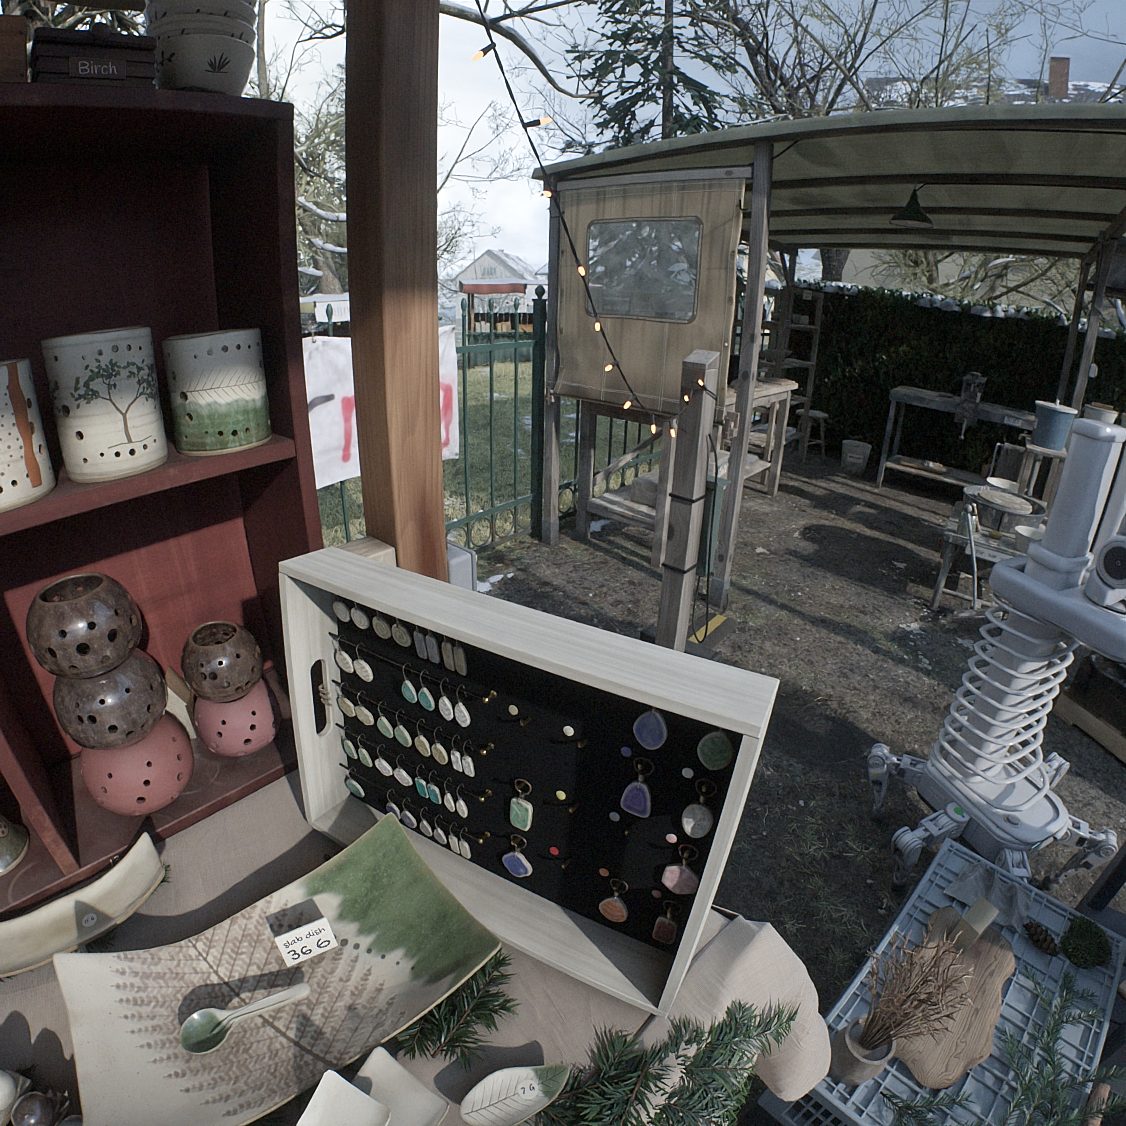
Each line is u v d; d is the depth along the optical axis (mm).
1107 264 2502
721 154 2300
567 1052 414
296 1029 400
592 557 3300
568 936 506
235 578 810
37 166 463
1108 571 986
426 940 473
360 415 591
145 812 568
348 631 592
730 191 2937
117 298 581
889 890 1354
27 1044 341
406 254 514
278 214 508
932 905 860
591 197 2847
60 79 334
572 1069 394
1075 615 1019
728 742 412
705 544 1400
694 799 442
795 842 1536
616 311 3266
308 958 464
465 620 448
